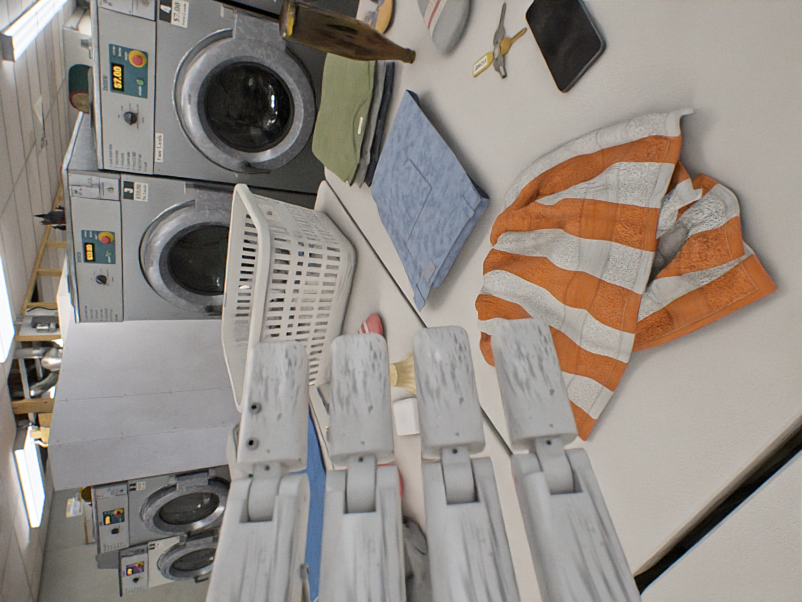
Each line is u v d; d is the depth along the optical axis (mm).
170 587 5657
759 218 407
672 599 472
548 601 81
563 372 566
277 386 106
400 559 85
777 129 395
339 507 90
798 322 382
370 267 1097
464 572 81
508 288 612
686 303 451
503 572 80
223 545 86
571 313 547
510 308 637
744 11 417
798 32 382
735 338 423
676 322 461
